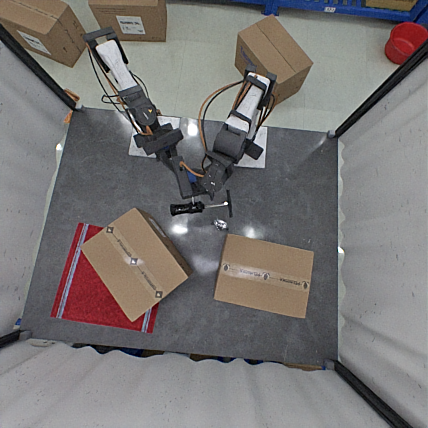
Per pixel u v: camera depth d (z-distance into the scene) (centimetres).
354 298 87.4
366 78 202.6
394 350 66.2
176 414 58.5
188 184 57.7
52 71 195.2
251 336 90.3
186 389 69.9
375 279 75.1
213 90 196.1
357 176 93.0
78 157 102.2
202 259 95.4
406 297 63.3
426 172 59.5
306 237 98.3
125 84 66.3
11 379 64.4
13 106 78.7
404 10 199.8
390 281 68.6
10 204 81.5
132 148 102.6
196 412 60.0
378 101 80.5
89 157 102.3
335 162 105.2
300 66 166.8
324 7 200.3
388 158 76.5
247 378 75.7
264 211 99.9
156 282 73.7
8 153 78.6
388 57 204.9
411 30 202.6
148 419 53.8
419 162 63.0
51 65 196.3
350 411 66.2
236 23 209.8
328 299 93.8
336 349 90.3
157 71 198.1
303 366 131.6
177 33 206.0
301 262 76.6
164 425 53.9
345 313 88.1
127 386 69.0
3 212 78.5
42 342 125.8
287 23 211.4
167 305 91.6
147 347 88.6
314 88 199.3
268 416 61.3
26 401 57.2
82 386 64.6
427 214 58.6
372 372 72.2
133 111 66.8
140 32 194.5
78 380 69.2
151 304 72.5
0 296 81.4
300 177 103.3
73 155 102.3
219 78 198.5
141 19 183.6
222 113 192.3
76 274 92.5
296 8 214.8
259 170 103.4
